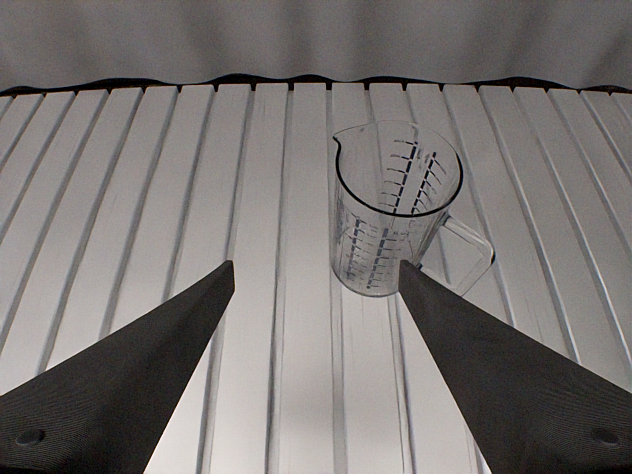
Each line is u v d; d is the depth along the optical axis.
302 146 0.412
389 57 0.456
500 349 0.087
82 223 0.360
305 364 0.289
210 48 0.443
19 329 0.302
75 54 0.445
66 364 0.080
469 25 0.403
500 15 0.396
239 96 0.459
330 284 0.325
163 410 0.090
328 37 0.429
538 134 0.425
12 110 0.458
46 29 0.408
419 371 0.285
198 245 0.346
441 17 0.402
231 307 0.314
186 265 0.335
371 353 0.293
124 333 0.096
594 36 0.411
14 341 0.296
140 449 0.076
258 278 0.328
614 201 0.371
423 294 0.134
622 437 0.055
